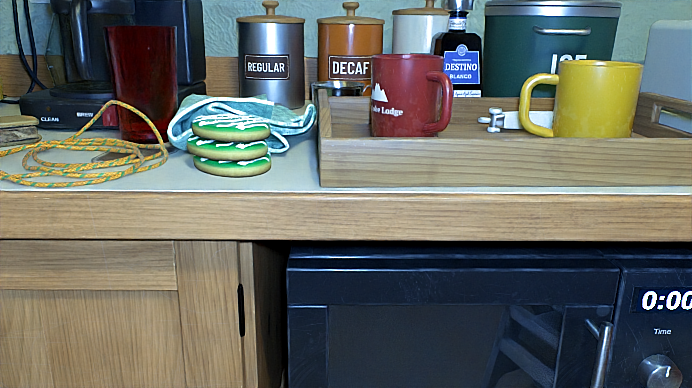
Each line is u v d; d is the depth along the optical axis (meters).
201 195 0.486
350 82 0.869
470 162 0.510
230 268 0.532
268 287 0.691
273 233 0.496
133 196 0.484
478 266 0.604
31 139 0.665
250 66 0.901
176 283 0.536
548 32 0.768
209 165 0.543
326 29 0.900
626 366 0.639
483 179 0.515
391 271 0.596
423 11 0.867
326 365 0.629
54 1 0.715
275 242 0.774
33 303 0.548
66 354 0.565
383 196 0.490
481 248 0.646
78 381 0.575
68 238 0.494
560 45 0.796
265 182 0.524
